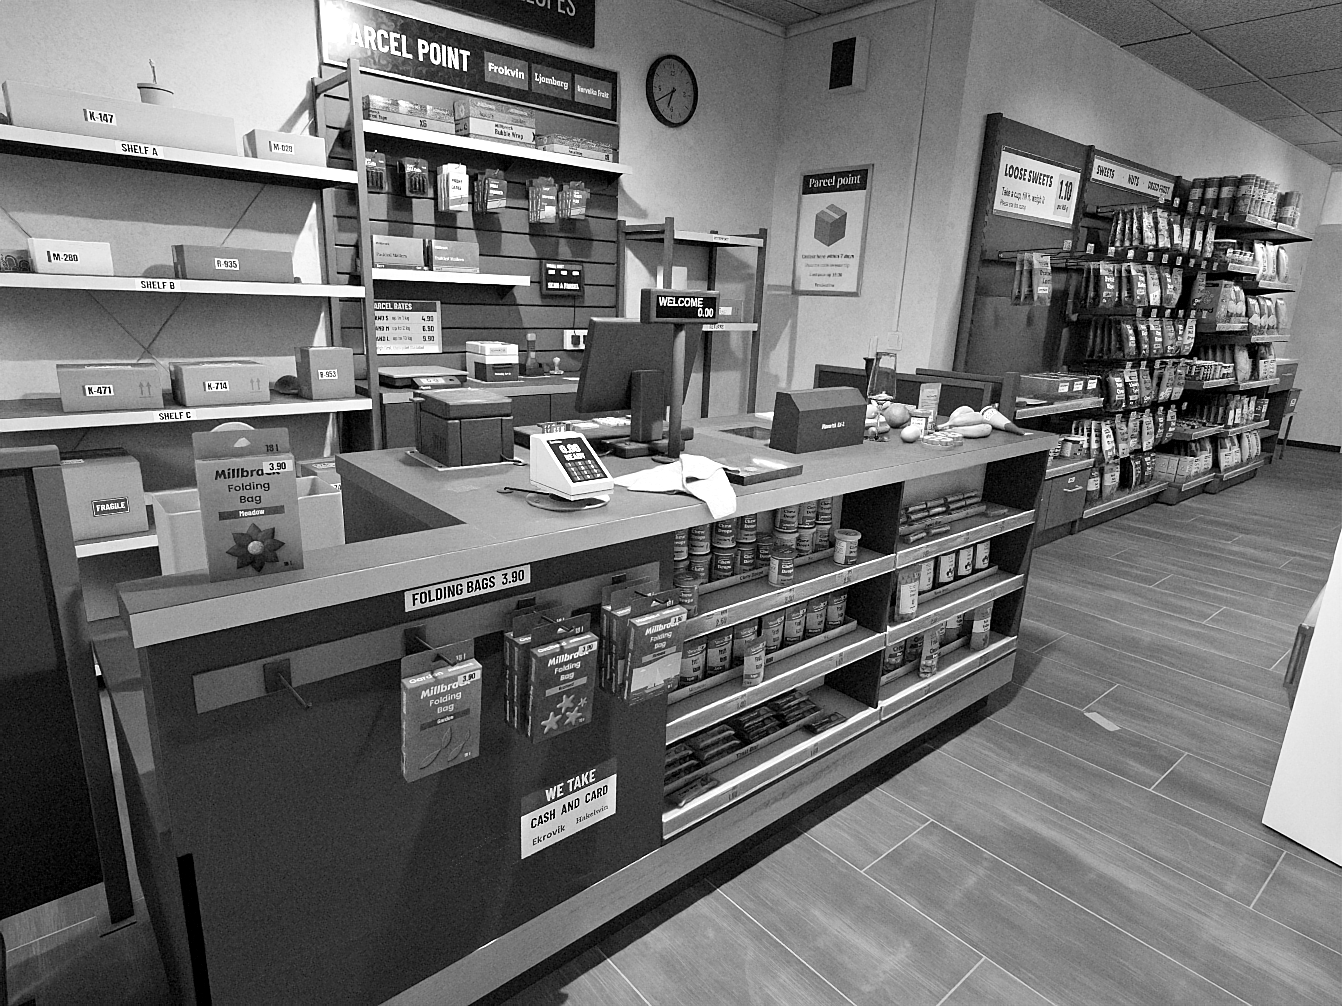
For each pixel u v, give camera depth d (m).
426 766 1.070
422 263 2.980
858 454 1.915
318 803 1.075
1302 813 1.971
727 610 1.558
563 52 3.346
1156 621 3.370
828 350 4.205
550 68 3.294
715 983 1.517
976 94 3.527
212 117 2.316
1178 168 5.184
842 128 3.949
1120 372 4.395
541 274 3.452
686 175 3.916
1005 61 3.616
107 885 1.575
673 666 1.312
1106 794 2.158
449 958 1.286
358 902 1.151
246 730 0.989
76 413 2.241
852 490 1.712
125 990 1.459
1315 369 7.799
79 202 2.429
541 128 3.334
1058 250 4.266
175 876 1.008
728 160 4.071
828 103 3.991
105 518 2.361
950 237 3.649
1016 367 4.258
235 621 0.938
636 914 1.654
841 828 1.971
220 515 0.947
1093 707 2.623
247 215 2.724
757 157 4.198
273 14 2.646
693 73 3.757
